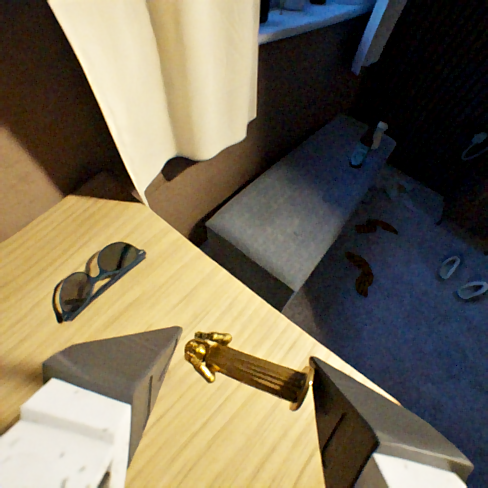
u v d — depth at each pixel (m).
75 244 0.332
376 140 0.946
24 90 0.268
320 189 0.832
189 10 0.267
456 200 1.165
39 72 0.269
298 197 0.810
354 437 0.058
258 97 0.693
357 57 0.847
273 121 0.859
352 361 0.936
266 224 0.737
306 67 0.785
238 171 0.893
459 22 0.986
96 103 0.346
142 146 0.397
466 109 1.136
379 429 0.054
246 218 0.748
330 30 0.749
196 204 0.804
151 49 0.315
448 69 1.086
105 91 0.275
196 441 0.213
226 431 0.220
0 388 0.227
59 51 0.273
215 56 0.355
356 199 0.830
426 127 1.307
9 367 0.237
